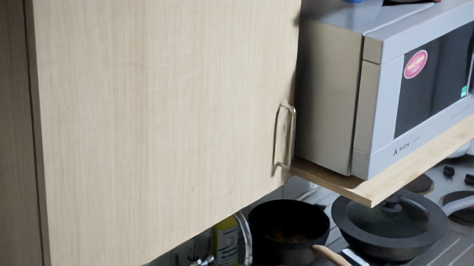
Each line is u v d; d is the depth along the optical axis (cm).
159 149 144.1
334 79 166.8
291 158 169.6
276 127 168.6
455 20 176.2
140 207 145.2
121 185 139.8
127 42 130.5
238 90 155.4
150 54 135.1
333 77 166.8
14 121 126.8
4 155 131.7
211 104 150.8
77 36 122.6
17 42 119.8
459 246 242.6
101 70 128.3
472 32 186.0
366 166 168.4
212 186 158.8
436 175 277.8
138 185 143.0
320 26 164.9
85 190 133.9
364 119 165.1
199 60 144.6
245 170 165.3
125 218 143.2
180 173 150.4
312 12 169.0
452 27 176.2
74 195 132.4
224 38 147.7
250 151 164.5
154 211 148.3
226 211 164.8
